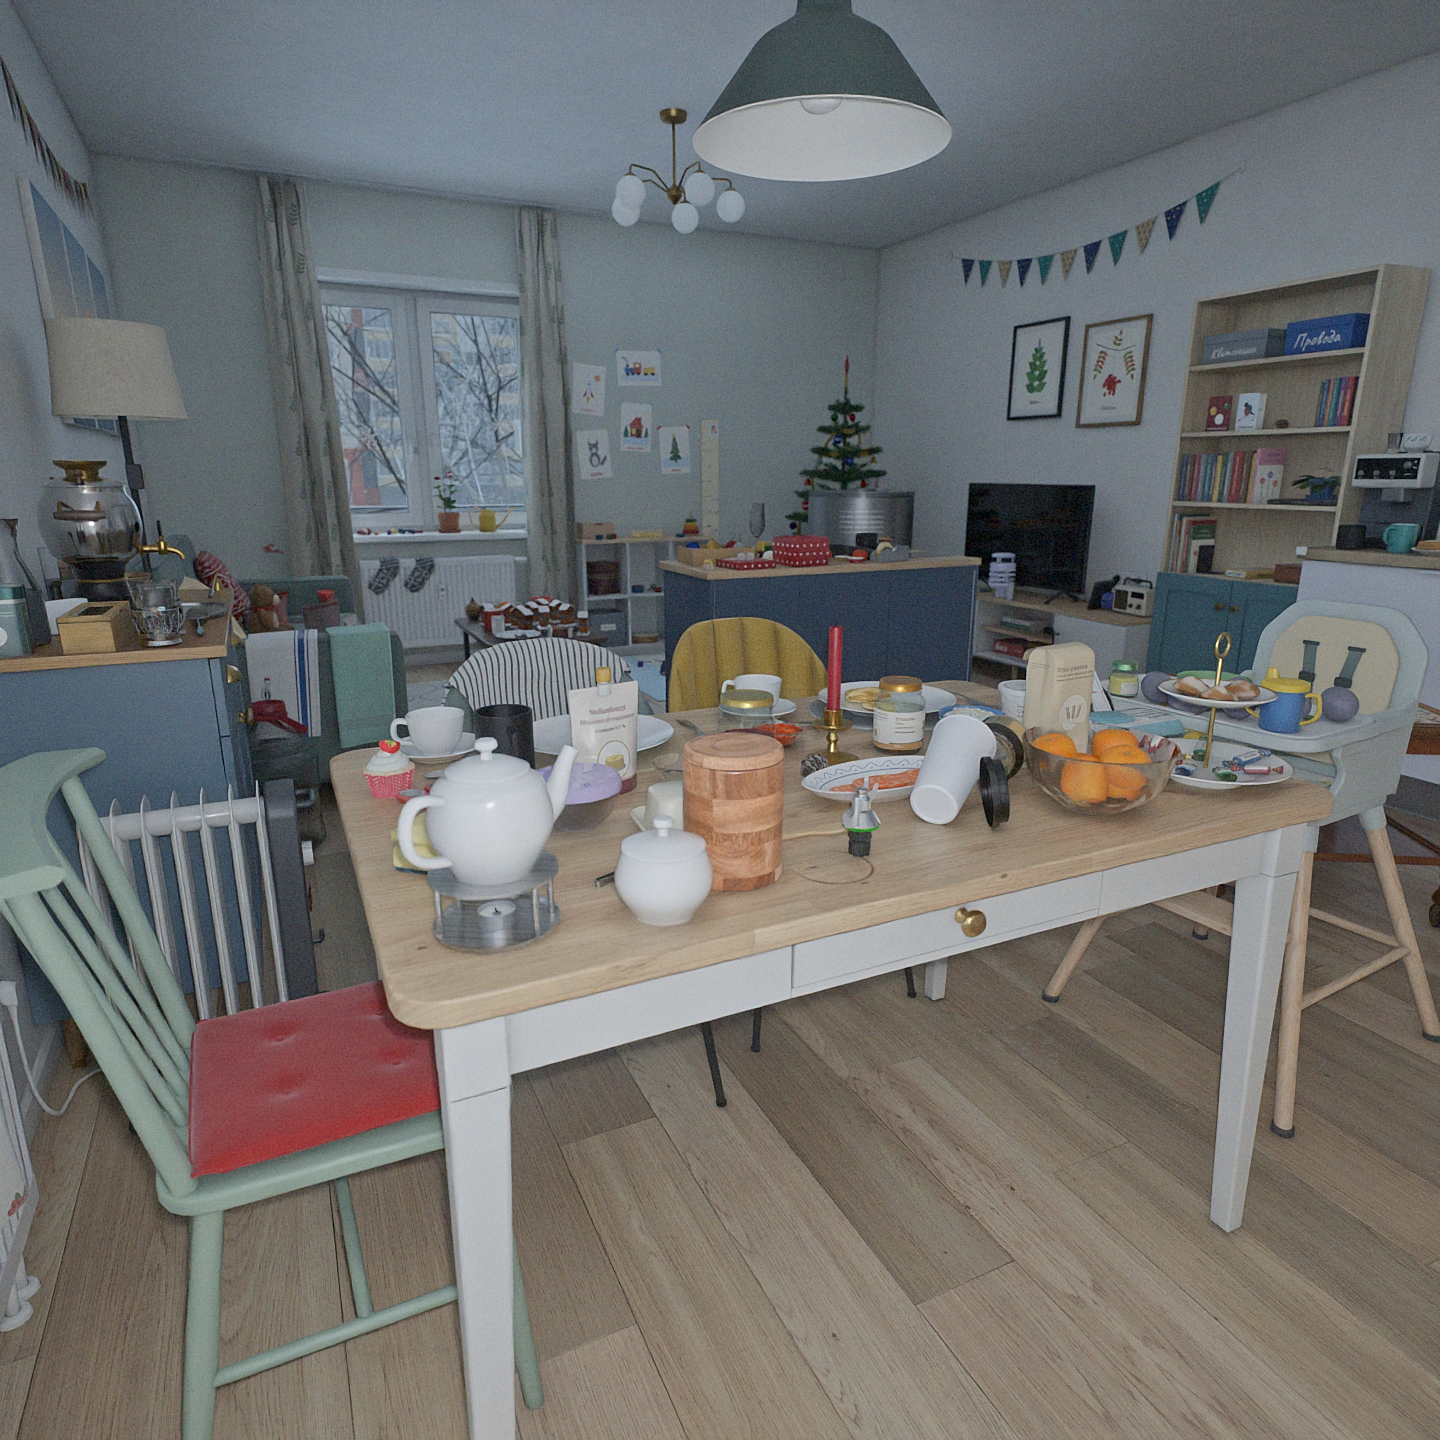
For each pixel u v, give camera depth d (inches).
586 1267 58.34
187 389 199.90
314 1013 51.27
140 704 72.52
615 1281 57.35
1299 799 52.65
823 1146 68.55
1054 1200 63.69
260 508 210.71
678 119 160.45
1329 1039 81.69
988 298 225.52
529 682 77.30
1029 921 47.20
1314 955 95.62
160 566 127.04
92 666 70.62
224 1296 56.58
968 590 148.23
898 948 43.79
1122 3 124.31
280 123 167.73
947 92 152.71
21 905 34.14
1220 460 164.43
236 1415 49.66
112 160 186.36
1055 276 206.71
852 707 70.92
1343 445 155.29
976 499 223.65
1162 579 175.74
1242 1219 62.29
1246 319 167.62
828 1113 72.01
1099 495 202.36
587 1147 68.44
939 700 71.36
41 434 105.24
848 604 139.17
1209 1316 55.30
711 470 254.35
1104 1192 64.42
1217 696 52.73
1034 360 214.06
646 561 251.02
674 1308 55.54
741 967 40.22
